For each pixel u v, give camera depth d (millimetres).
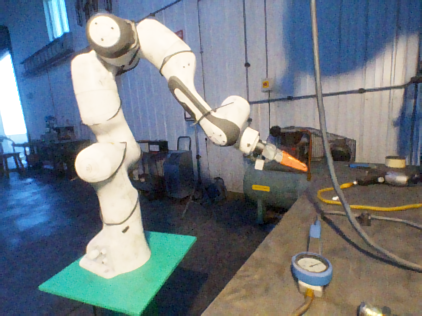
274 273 523
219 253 2071
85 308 1551
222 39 3029
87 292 588
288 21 2510
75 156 5402
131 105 4426
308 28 2406
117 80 4581
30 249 2376
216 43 3089
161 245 786
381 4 2030
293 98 2606
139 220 696
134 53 612
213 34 3096
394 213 774
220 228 2538
